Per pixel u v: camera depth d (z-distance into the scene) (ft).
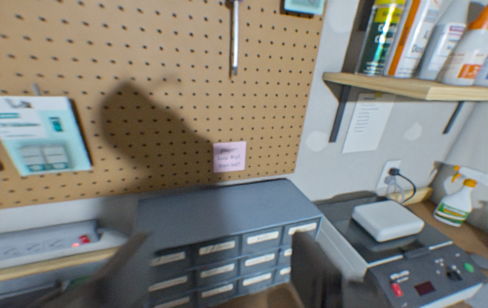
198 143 1.517
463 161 2.682
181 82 1.300
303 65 1.510
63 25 1.017
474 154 2.577
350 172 2.340
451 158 2.795
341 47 1.628
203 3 1.158
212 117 1.464
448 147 2.763
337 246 1.877
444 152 2.786
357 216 1.932
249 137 1.632
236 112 1.505
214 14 1.197
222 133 1.543
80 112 1.199
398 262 1.629
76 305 0.196
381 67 1.421
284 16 1.322
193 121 1.433
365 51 1.415
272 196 1.690
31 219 1.451
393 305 0.234
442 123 2.486
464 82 1.216
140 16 1.096
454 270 1.579
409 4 1.393
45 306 0.202
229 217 1.439
